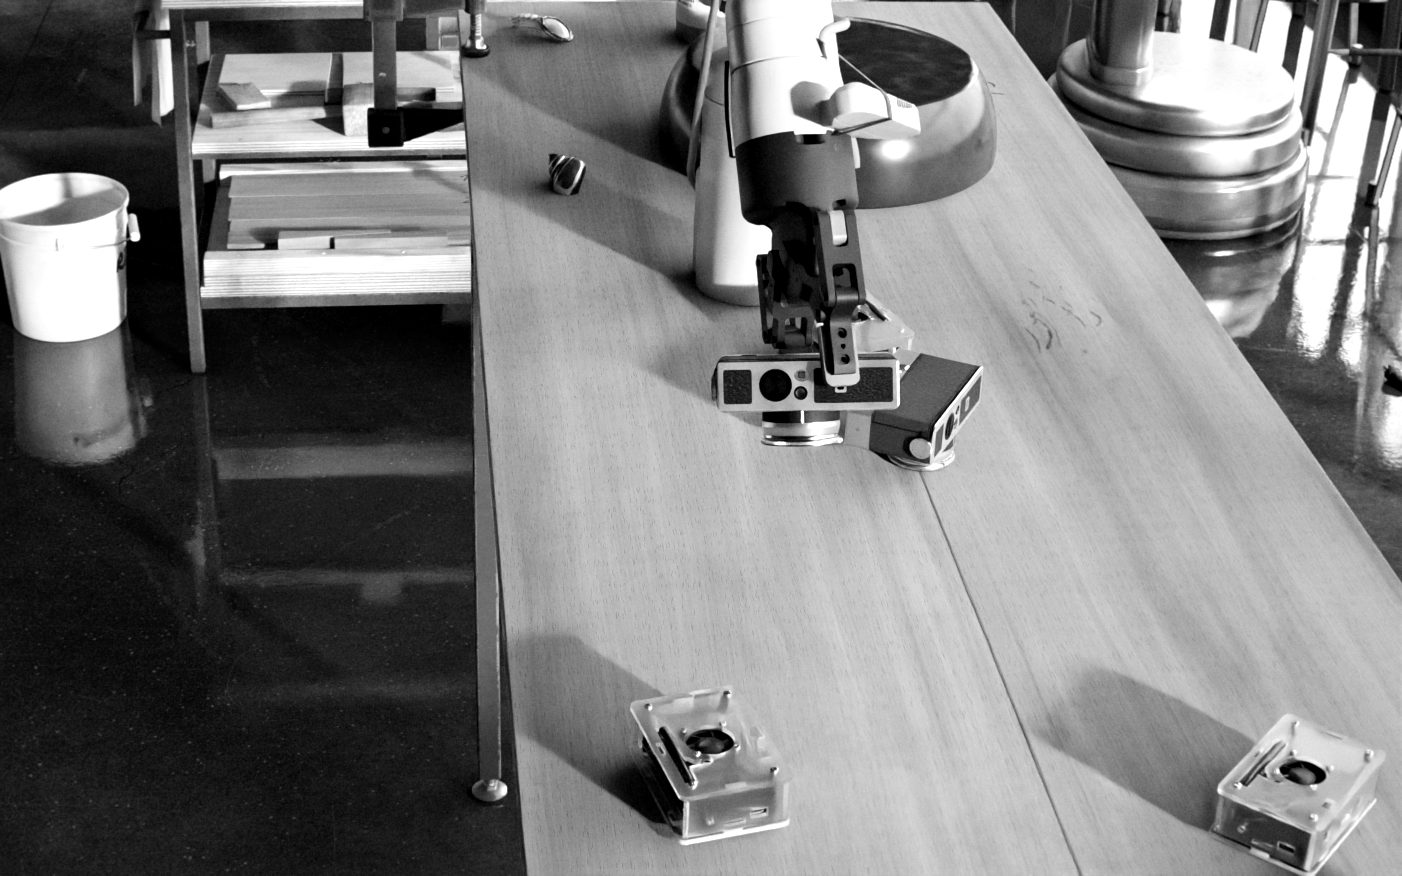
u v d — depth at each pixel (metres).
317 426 3.969
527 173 2.179
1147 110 4.761
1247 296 4.599
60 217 4.335
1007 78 2.472
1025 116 2.370
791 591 1.547
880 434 1.664
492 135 2.263
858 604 1.535
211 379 4.108
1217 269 4.711
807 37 1.463
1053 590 1.559
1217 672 1.477
